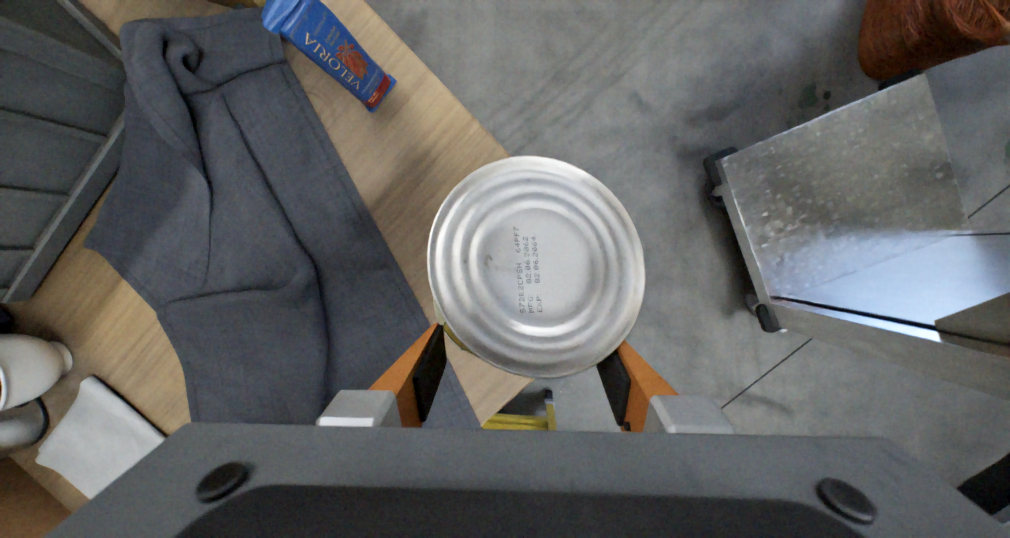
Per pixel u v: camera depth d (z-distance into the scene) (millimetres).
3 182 266
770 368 1131
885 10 903
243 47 279
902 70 931
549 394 1152
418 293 310
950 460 1119
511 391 315
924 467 51
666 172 1081
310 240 311
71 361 350
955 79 982
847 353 1104
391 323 315
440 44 1090
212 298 308
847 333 701
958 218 844
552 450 55
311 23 192
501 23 1067
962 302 598
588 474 50
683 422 68
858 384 1113
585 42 1053
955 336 531
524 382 312
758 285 930
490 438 57
